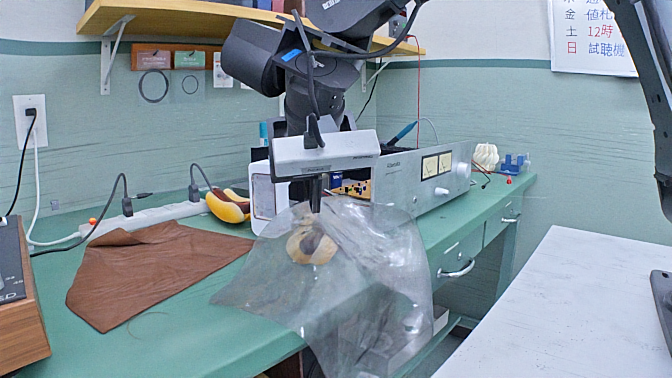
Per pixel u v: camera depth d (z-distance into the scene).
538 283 0.358
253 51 0.335
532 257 0.427
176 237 0.595
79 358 0.267
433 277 0.670
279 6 0.858
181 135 0.964
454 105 1.387
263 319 0.370
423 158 0.678
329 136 0.321
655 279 0.311
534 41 1.132
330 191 0.778
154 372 0.268
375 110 1.625
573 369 0.216
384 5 0.298
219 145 1.063
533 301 0.322
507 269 1.263
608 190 1.045
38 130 0.653
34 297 0.234
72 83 0.705
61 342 0.284
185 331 0.337
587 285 0.338
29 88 0.629
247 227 0.664
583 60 1.021
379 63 1.574
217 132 1.052
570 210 1.149
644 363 0.211
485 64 1.273
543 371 0.221
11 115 0.610
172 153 0.951
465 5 1.271
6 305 0.218
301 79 0.323
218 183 1.036
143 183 0.896
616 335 0.246
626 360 0.216
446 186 0.784
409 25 0.319
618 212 1.028
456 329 1.522
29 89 0.629
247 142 1.139
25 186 0.651
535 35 1.124
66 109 0.705
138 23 0.693
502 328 0.284
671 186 0.254
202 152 1.023
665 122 0.232
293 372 0.914
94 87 0.752
